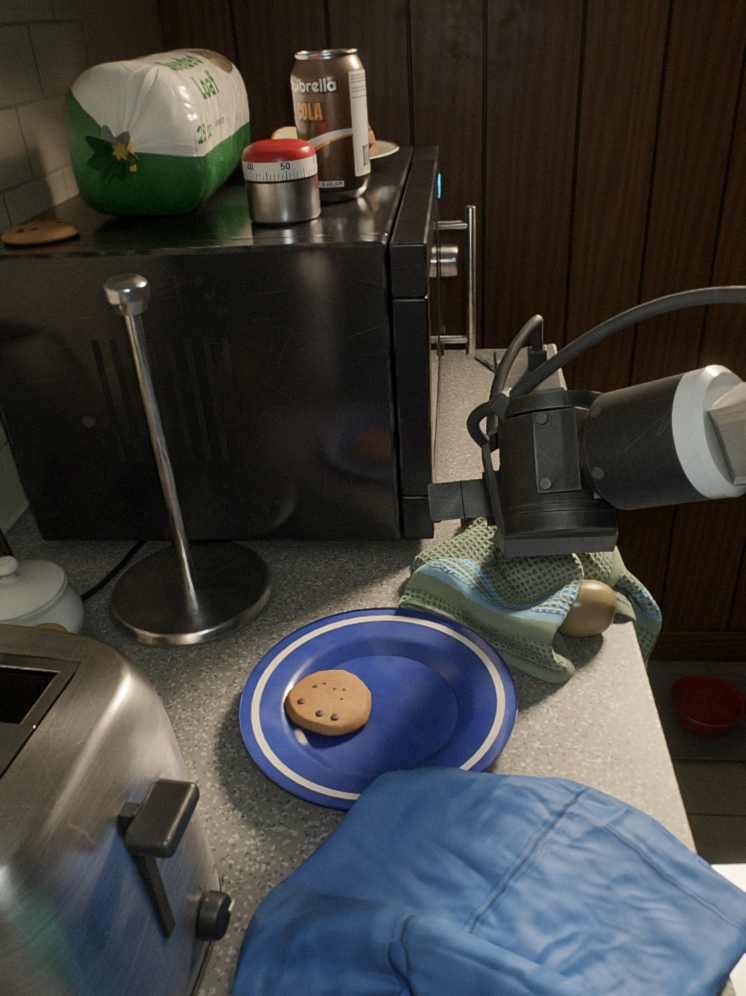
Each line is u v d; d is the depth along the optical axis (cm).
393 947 40.7
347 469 73.4
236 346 68.2
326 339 67.2
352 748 57.0
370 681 62.5
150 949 37.3
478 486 56.2
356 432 71.4
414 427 70.7
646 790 53.0
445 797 49.6
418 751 56.4
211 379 69.9
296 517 76.5
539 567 65.2
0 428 84.8
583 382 159.6
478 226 146.0
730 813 156.1
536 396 40.9
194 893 42.0
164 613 69.8
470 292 98.8
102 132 66.2
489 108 136.1
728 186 139.1
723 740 170.7
